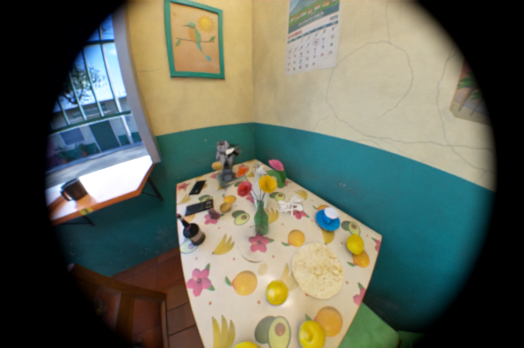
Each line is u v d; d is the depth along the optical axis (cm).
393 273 35.3
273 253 35.3
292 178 77.2
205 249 34.9
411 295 28.0
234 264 31.6
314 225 45.1
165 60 40.8
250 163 98.5
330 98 40.8
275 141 79.2
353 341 23.3
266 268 31.0
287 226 45.1
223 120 77.8
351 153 41.8
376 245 34.3
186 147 69.2
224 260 32.4
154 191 64.3
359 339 23.3
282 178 70.8
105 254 48.0
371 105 30.5
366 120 33.5
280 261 33.0
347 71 31.8
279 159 82.2
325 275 28.0
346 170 45.7
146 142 47.2
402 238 31.6
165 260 78.9
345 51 29.0
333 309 20.3
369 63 25.6
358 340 23.1
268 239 40.0
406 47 16.5
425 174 23.3
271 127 77.6
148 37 30.5
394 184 31.6
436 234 21.8
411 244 28.9
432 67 14.2
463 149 14.2
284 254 35.0
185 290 38.9
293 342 15.2
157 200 68.0
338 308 20.3
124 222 55.2
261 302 22.9
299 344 14.7
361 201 43.5
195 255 32.5
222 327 17.2
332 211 45.7
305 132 56.9
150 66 37.9
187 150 70.4
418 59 15.8
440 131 17.8
